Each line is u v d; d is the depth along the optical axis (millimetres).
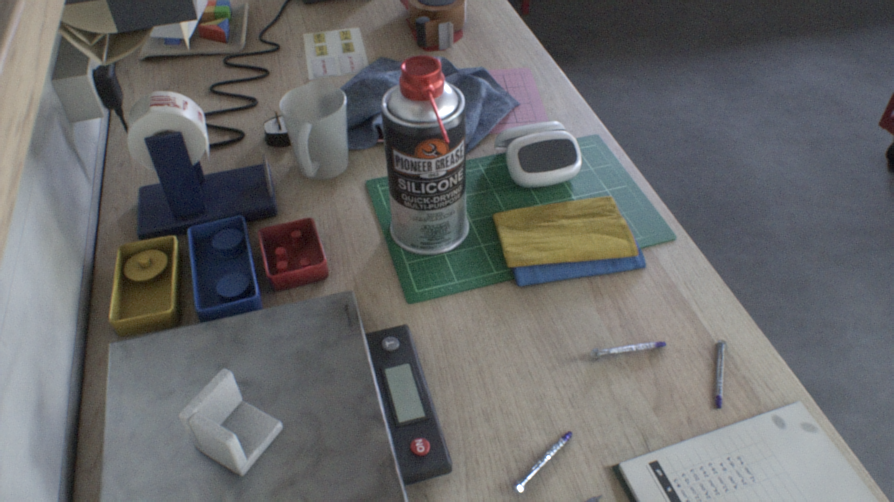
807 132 2609
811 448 689
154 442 675
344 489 640
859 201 2328
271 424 675
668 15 3279
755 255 2152
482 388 757
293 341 762
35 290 699
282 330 773
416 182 820
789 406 724
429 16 1284
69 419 714
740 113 2699
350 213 961
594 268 870
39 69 168
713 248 2175
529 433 718
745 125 2642
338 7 1401
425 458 671
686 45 3077
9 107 144
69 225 842
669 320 822
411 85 763
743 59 2990
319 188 999
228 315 817
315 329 774
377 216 955
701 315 827
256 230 938
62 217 823
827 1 3384
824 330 1941
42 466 628
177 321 817
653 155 2513
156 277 867
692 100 2765
